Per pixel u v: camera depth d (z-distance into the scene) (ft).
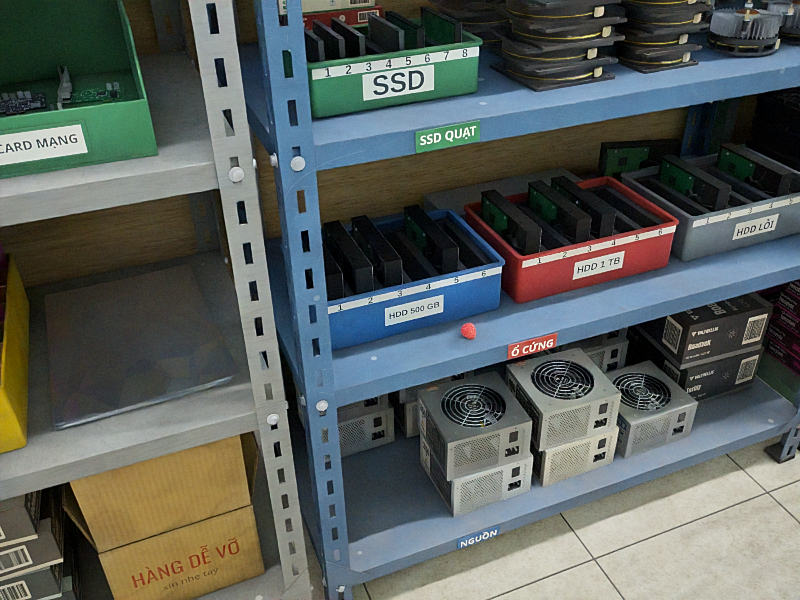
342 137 2.679
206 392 3.240
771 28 3.333
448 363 3.410
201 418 3.103
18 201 2.345
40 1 3.116
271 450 3.260
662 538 4.547
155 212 4.118
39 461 2.916
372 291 3.378
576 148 4.984
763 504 4.750
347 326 3.416
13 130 2.362
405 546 4.074
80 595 3.811
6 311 3.240
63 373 3.289
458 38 2.959
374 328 3.481
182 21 3.522
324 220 4.542
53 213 2.405
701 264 4.047
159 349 3.421
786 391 5.135
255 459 3.540
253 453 3.566
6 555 3.377
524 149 4.830
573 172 5.078
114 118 2.459
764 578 4.302
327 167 2.686
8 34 3.136
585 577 4.330
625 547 4.504
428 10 3.123
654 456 4.594
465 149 4.662
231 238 2.674
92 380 3.245
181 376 3.256
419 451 4.667
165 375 3.264
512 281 3.736
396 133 2.720
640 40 3.213
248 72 3.352
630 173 4.394
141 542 3.492
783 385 5.148
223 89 2.397
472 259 3.768
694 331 4.592
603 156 4.625
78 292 3.838
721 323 4.637
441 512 4.264
